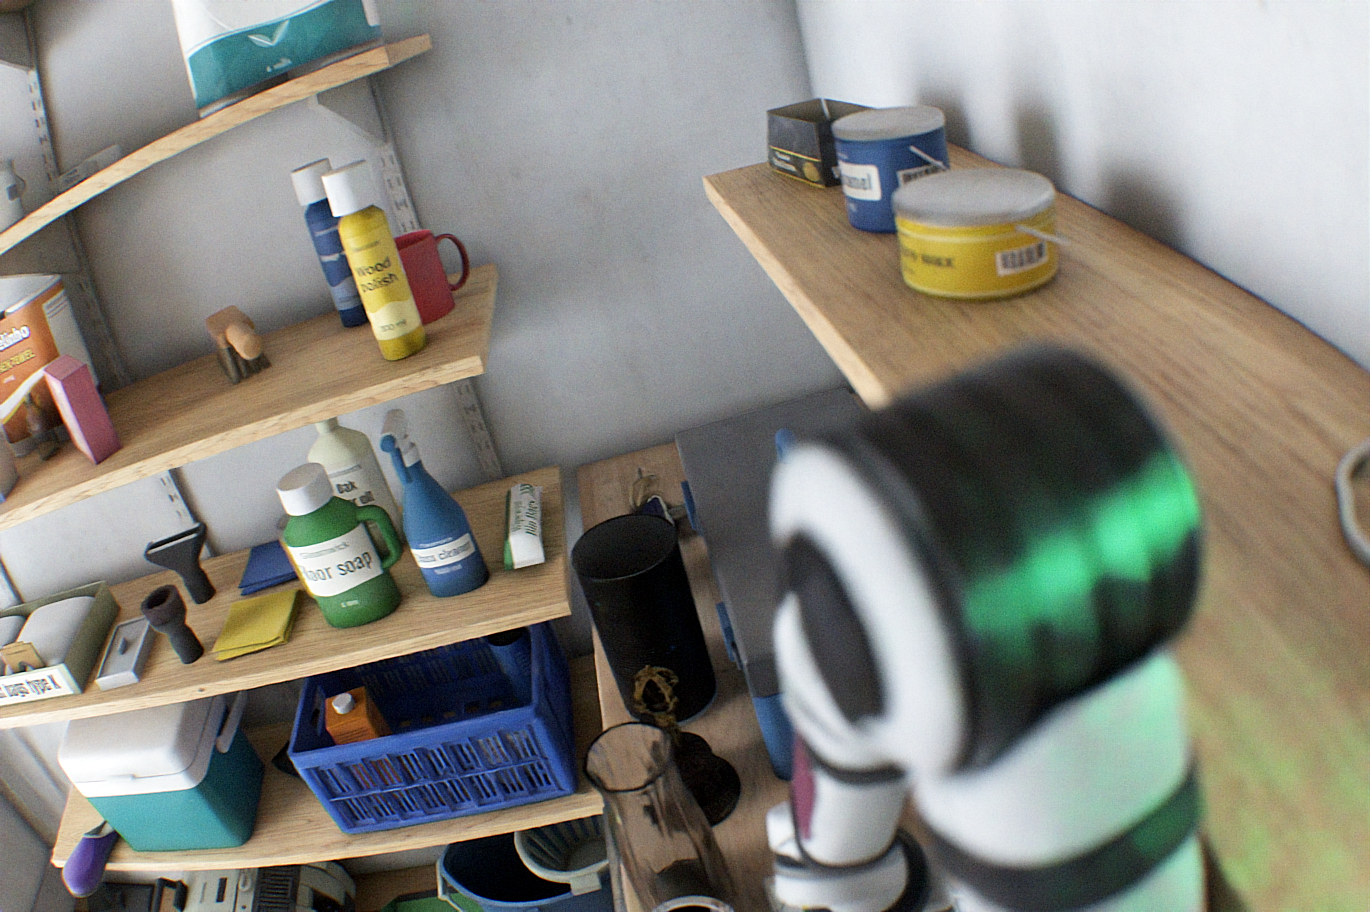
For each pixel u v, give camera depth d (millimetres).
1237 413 322
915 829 722
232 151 1088
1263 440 302
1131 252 480
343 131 1107
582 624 1549
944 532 134
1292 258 365
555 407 1350
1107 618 138
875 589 141
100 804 1195
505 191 1186
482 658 1554
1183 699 216
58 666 1058
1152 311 412
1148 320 405
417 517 1074
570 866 1564
